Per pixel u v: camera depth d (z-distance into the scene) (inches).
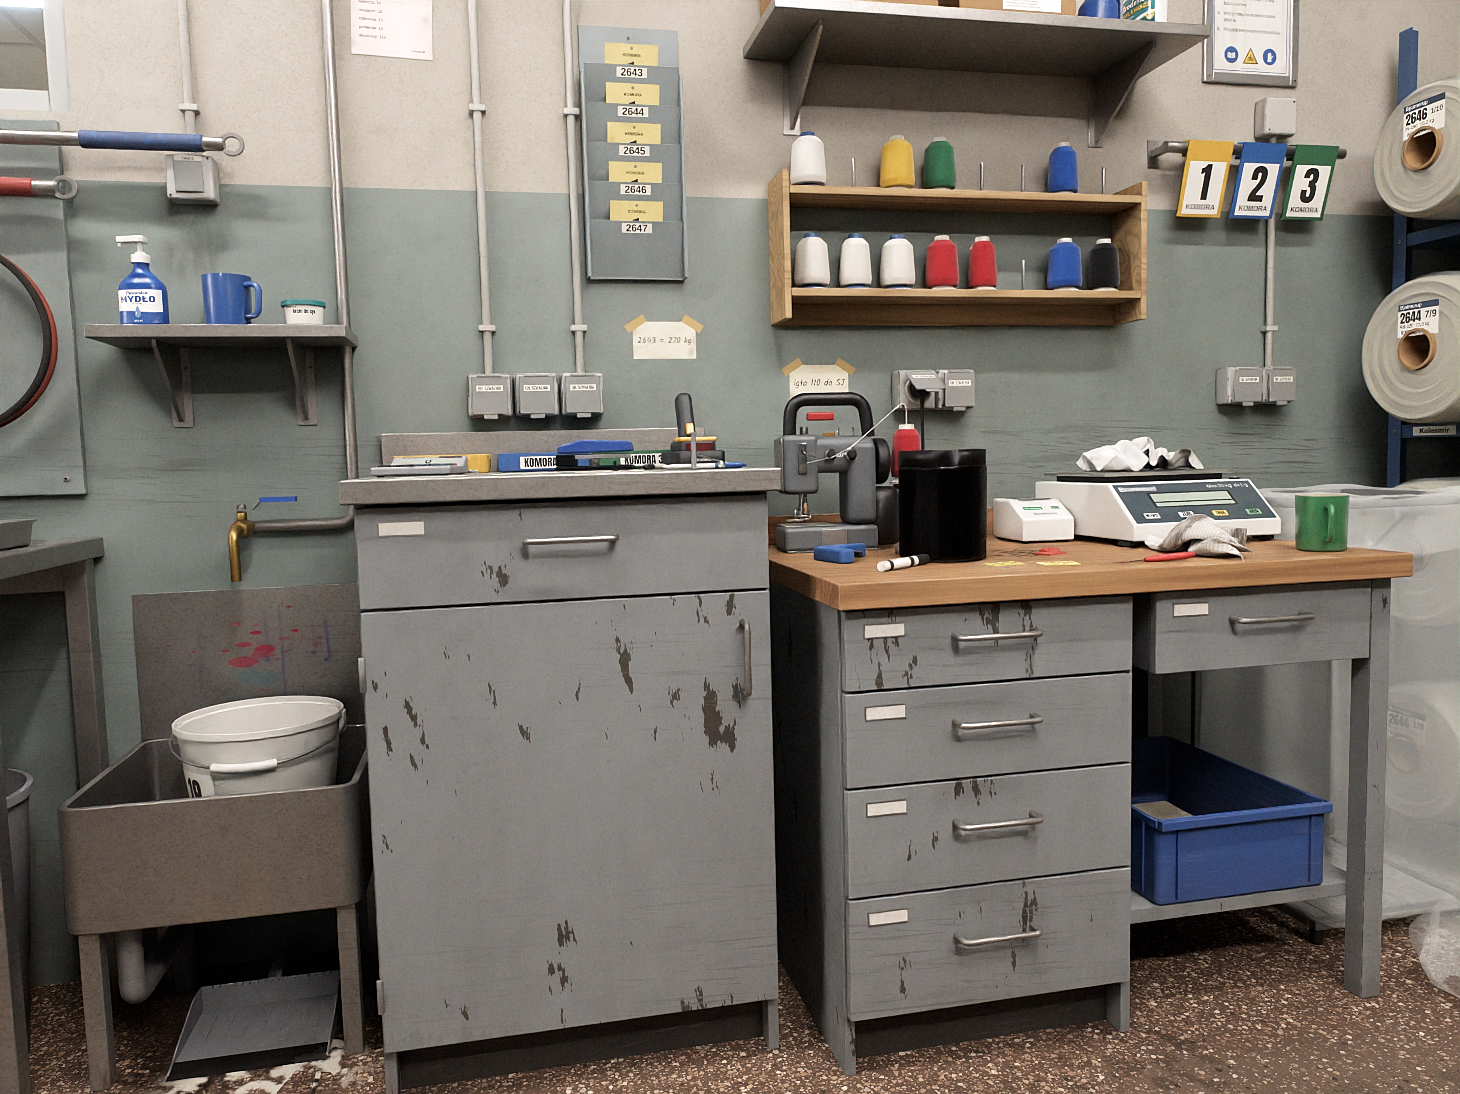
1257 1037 66.63
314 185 77.35
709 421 85.09
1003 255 89.47
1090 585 62.68
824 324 85.98
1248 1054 64.80
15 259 73.00
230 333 70.76
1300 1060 64.03
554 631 60.91
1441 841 98.12
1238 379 92.65
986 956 64.20
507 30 79.43
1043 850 64.48
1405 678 101.82
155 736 77.77
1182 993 72.20
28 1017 68.29
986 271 85.43
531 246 81.02
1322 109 95.03
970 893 63.63
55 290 73.68
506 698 60.61
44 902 77.15
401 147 78.45
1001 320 89.30
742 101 83.67
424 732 59.75
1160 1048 65.69
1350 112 95.68
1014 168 89.08
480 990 61.59
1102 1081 62.44
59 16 74.53
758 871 64.76
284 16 76.05
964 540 68.61
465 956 61.25
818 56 83.29
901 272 83.61
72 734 76.69
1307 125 94.83
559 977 62.56
